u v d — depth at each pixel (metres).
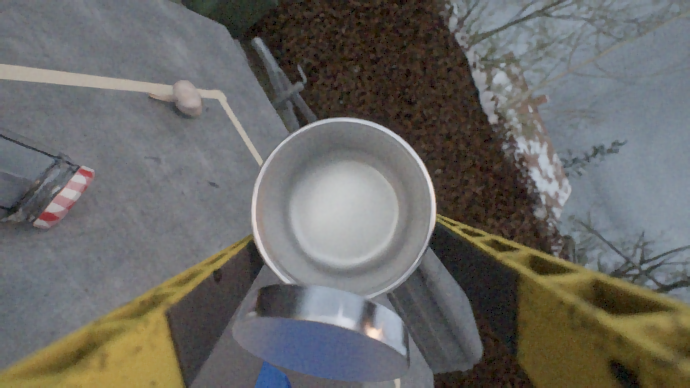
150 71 0.382
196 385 0.255
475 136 2.117
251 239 0.090
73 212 0.235
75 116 0.271
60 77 0.275
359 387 0.464
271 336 0.083
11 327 0.179
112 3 0.377
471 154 2.158
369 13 2.092
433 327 1.281
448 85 2.123
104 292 0.229
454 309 1.209
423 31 2.135
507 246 0.059
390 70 2.393
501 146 2.074
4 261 0.189
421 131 2.262
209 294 0.060
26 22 0.271
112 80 0.324
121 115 0.314
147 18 0.425
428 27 1.993
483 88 2.009
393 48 2.120
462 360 1.288
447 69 2.253
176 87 0.362
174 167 0.345
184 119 0.397
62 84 0.274
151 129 0.341
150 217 0.291
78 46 0.307
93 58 0.316
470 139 2.145
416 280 1.231
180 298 0.051
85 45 0.314
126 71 0.347
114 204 0.266
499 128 2.053
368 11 2.205
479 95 2.053
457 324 1.203
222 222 0.372
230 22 1.980
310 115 1.803
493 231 2.305
